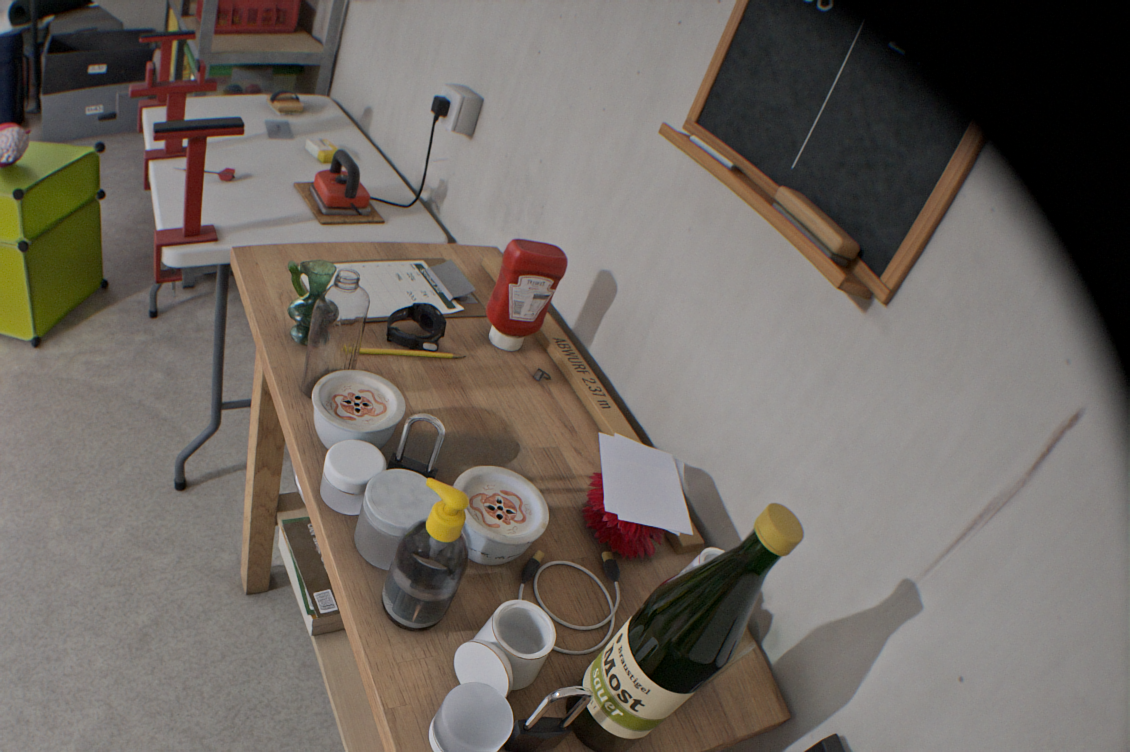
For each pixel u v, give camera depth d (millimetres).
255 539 1494
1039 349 345
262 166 1307
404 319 936
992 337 391
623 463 751
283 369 844
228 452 1868
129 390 1927
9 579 1570
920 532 535
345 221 1201
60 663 1498
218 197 1204
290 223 1180
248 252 972
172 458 1827
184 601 1629
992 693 475
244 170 1285
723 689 732
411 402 852
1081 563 358
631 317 874
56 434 1805
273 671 1586
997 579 454
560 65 804
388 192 1316
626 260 845
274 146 1378
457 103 1023
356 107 1548
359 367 869
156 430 1866
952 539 498
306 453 780
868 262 490
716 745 696
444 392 873
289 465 1881
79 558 1632
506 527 702
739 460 759
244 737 1501
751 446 735
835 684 678
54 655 1504
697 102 599
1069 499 358
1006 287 355
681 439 848
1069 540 367
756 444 726
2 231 1602
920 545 538
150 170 1259
